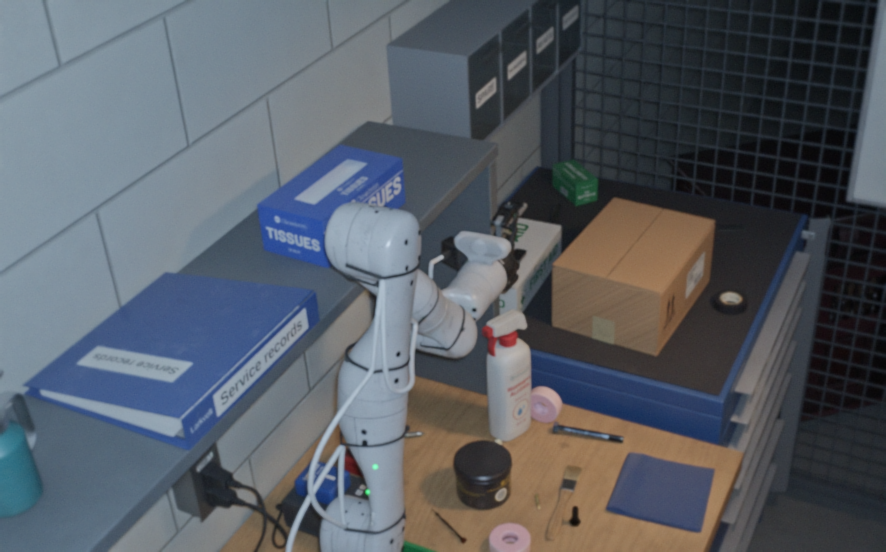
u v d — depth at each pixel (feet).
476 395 7.363
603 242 7.411
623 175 12.207
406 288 4.489
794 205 9.853
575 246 7.386
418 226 4.483
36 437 4.412
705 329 7.371
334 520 4.722
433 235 6.848
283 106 6.015
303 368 6.812
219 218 5.710
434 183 6.047
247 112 5.732
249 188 5.893
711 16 14.317
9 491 3.973
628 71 11.556
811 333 9.160
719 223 8.515
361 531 4.808
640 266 7.139
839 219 9.624
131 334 4.839
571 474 6.649
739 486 7.506
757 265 7.992
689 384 6.895
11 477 3.953
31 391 4.654
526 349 6.701
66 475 4.214
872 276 10.183
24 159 4.442
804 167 10.443
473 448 6.531
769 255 8.096
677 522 6.272
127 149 4.976
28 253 4.570
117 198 4.986
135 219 5.126
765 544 10.096
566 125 9.453
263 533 5.621
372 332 4.532
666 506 6.389
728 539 8.200
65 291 4.813
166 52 5.071
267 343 4.640
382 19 6.769
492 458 6.449
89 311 4.978
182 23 5.127
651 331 7.068
